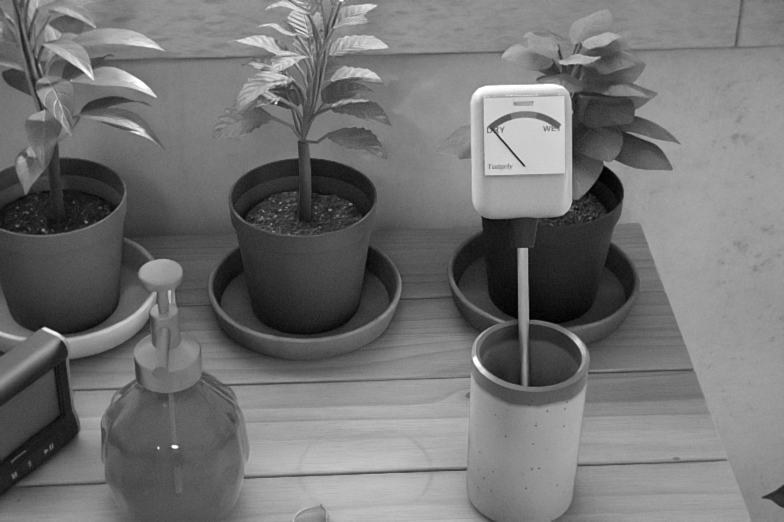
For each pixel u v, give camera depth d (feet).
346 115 3.509
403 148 3.567
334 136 3.079
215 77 3.433
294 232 3.200
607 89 2.986
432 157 3.586
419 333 3.299
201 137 3.515
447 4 3.329
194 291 3.413
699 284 3.843
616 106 3.012
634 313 3.367
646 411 3.100
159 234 3.652
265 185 3.317
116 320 3.295
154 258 3.514
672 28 3.399
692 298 3.865
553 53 3.128
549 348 2.810
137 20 3.301
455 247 3.566
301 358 3.196
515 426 2.686
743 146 3.627
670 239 3.761
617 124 2.979
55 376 2.905
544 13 3.357
